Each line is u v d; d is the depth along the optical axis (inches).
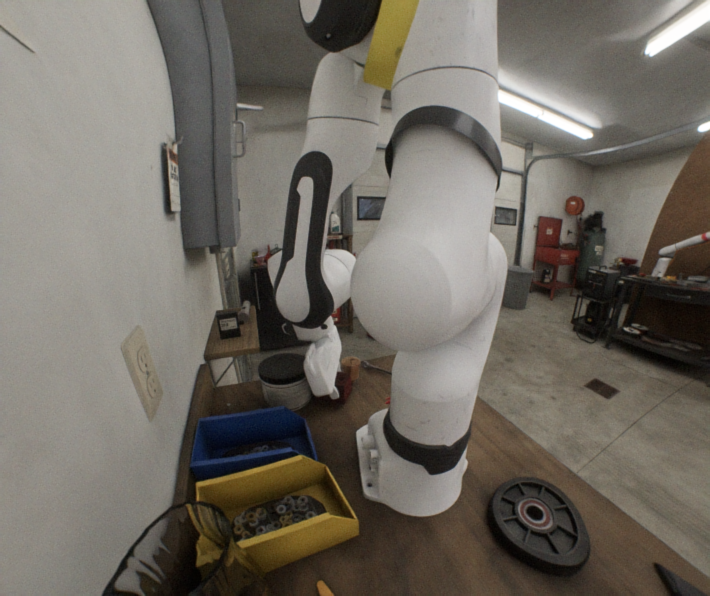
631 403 68.39
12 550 5.30
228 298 59.81
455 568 10.63
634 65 73.93
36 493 5.56
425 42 7.23
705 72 82.84
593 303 114.54
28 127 6.72
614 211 175.95
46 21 8.41
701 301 75.15
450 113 7.63
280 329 104.67
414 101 8.17
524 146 149.63
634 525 11.94
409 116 8.26
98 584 6.83
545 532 11.11
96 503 6.84
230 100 20.05
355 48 9.71
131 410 9.82
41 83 7.46
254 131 97.53
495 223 156.48
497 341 115.12
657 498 43.12
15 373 5.38
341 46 9.38
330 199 14.13
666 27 62.74
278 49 68.41
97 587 6.81
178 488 11.73
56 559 5.93
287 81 90.21
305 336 21.11
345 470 17.08
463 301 7.86
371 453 15.30
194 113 19.45
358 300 8.64
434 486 13.29
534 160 145.90
